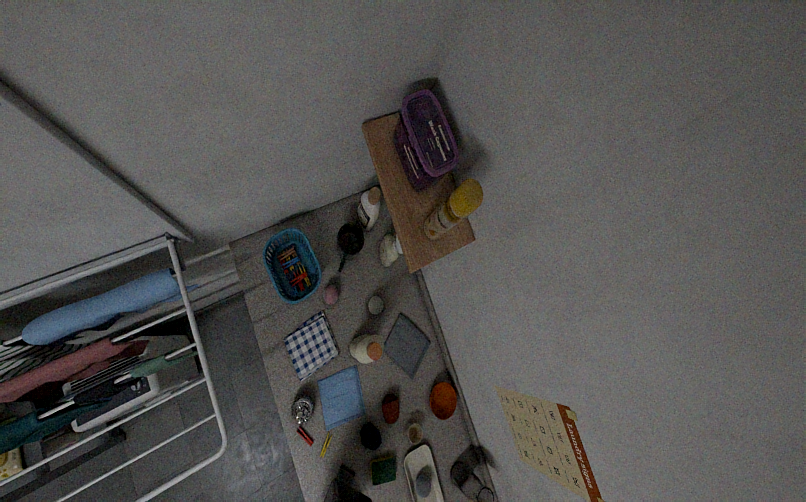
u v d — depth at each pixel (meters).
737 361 0.384
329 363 1.136
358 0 0.487
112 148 0.518
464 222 0.832
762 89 0.304
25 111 0.384
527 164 0.600
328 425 1.099
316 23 0.488
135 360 1.284
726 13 0.312
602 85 0.437
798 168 0.298
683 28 0.344
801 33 0.275
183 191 0.715
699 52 0.337
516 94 0.577
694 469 0.471
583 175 0.501
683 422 0.466
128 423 1.657
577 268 0.562
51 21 0.335
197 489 1.696
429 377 1.233
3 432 0.668
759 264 0.341
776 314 0.340
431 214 0.750
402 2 0.530
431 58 0.706
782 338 0.341
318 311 1.153
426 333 1.258
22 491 1.065
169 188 0.682
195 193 0.744
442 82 0.774
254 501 1.760
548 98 0.519
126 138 0.514
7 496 1.016
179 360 0.861
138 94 0.455
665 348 0.459
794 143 0.295
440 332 1.233
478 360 1.022
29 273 0.719
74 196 0.573
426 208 0.807
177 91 0.481
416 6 0.552
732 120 0.329
